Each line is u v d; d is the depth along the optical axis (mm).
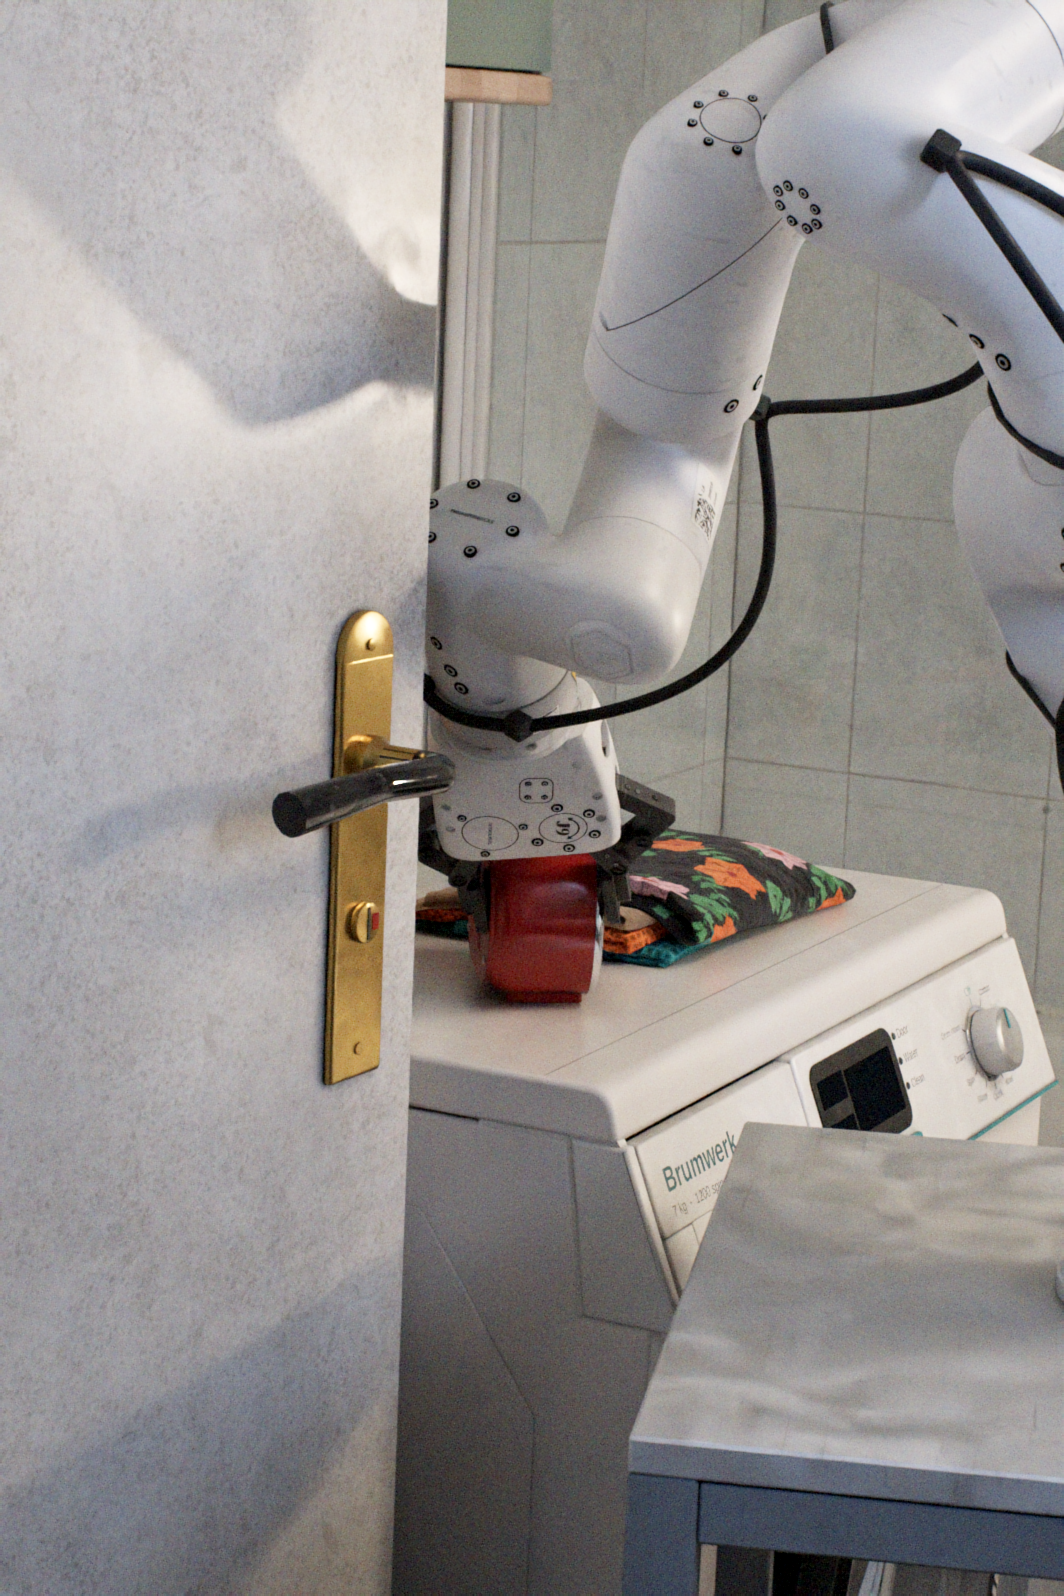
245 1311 1598
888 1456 1351
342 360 1560
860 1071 2066
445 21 1594
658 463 1726
